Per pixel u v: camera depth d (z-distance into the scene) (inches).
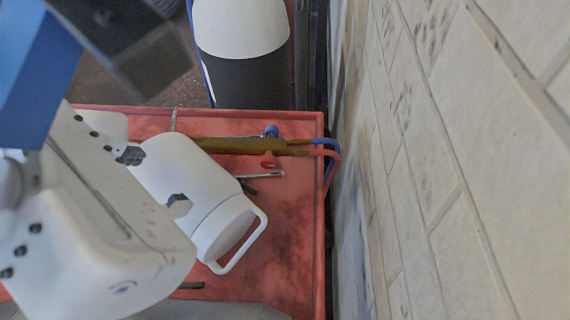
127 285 6.12
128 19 4.62
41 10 5.00
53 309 5.78
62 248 5.70
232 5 20.67
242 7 20.79
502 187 6.18
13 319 10.77
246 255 14.40
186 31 90.02
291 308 12.89
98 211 7.05
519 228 5.68
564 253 4.74
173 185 12.27
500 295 6.17
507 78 6.17
